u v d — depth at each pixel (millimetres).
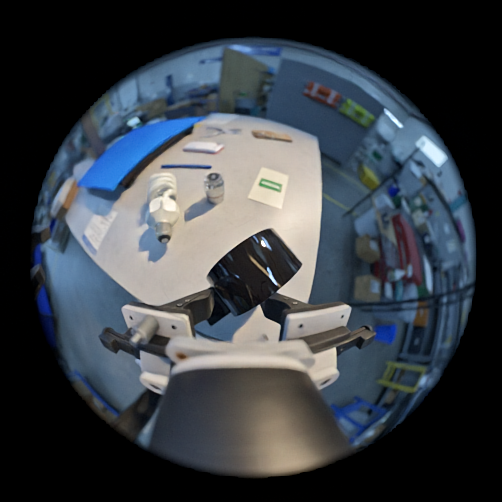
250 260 103
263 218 231
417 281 678
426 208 345
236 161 274
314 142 410
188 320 54
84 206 171
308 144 385
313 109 1063
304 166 311
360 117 748
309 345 51
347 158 1677
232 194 238
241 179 254
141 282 166
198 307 96
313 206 261
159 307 55
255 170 270
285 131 401
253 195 243
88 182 139
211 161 264
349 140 1311
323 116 1118
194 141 294
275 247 112
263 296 98
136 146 196
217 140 304
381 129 1630
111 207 191
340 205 1522
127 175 187
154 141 205
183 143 287
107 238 171
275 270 103
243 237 214
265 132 345
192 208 217
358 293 926
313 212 255
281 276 102
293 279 205
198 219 212
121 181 179
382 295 1063
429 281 310
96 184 142
